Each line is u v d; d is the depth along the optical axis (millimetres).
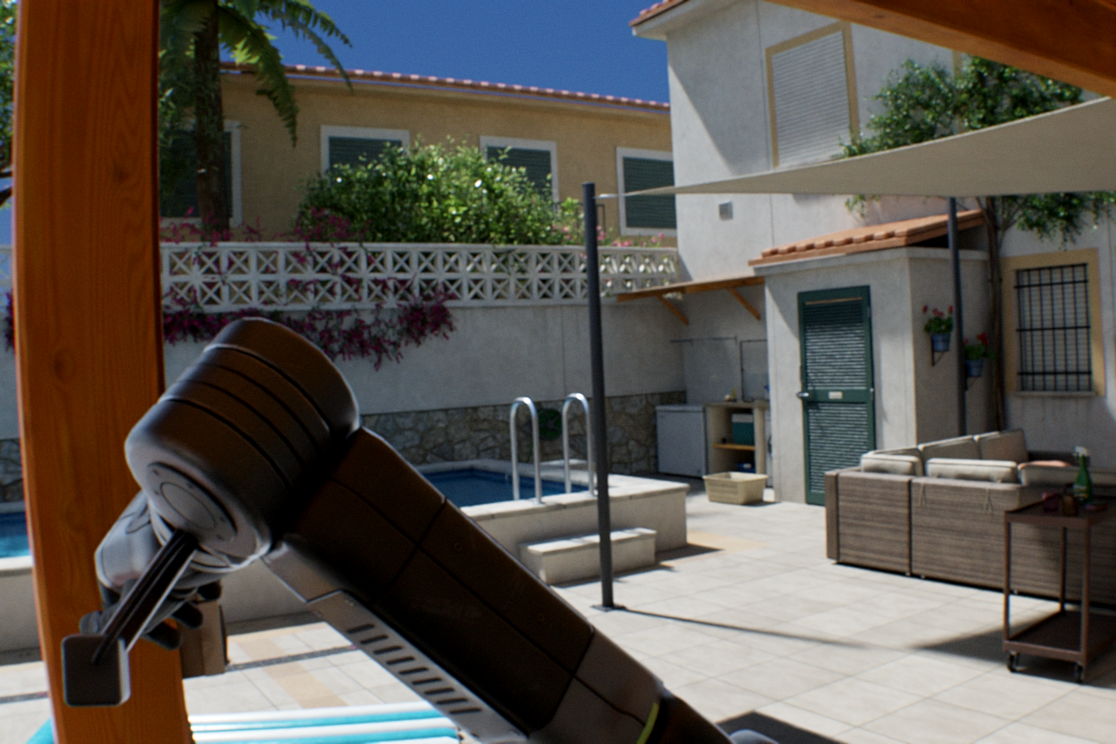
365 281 10598
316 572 365
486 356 11326
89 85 943
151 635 541
